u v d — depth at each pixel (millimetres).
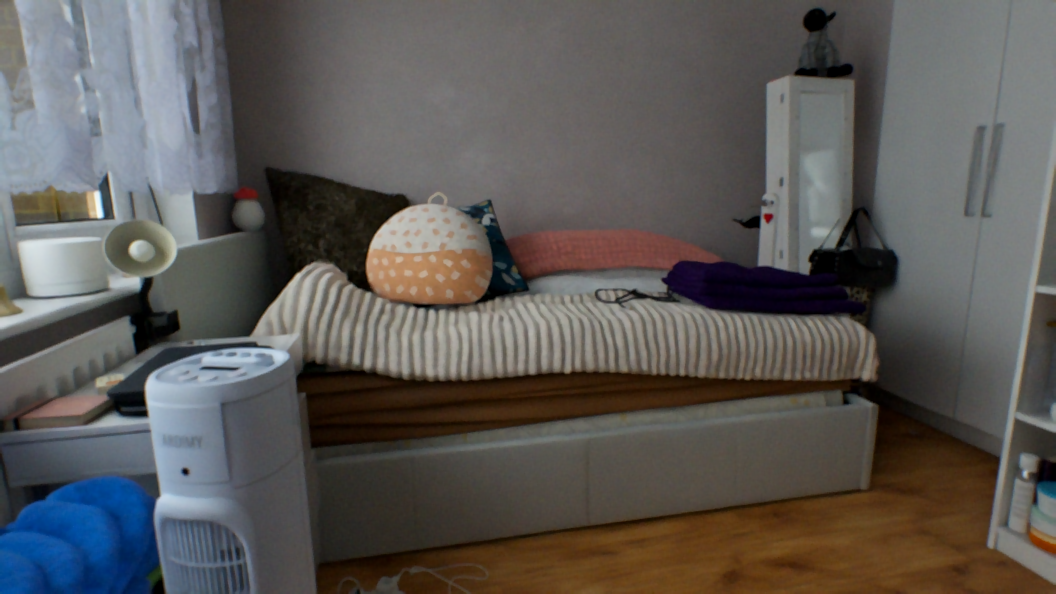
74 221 1413
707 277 1745
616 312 1722
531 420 1601
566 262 2130
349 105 2265
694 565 1495
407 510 1531
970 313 2077
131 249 1126
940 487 1864
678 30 2480
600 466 1627
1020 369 1445
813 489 1800
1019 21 1860
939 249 2188
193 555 528
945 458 2063
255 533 536
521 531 1614
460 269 1741
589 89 2449
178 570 542
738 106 2602
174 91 1407
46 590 533
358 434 1506
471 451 1537
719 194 2665
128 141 1192
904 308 2360
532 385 1581
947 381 2183
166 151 1434
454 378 1494
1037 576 1433
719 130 2605
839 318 1796
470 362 1514
